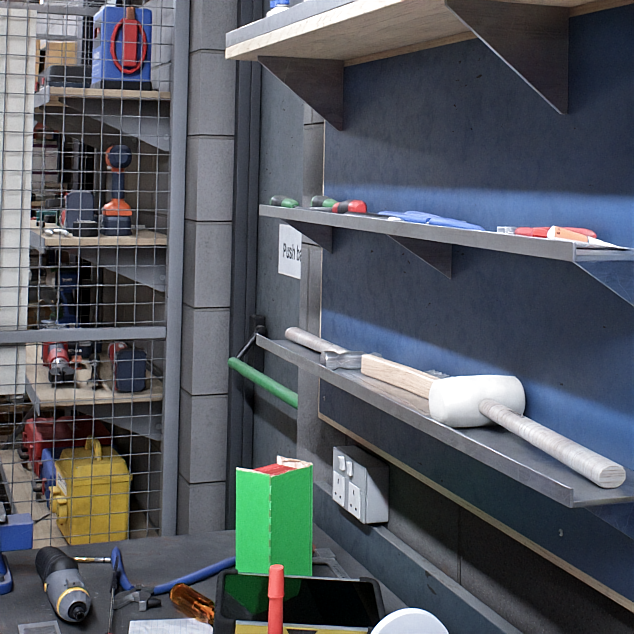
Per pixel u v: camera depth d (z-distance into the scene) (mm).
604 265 1143
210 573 1798
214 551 1926
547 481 1116
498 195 1489
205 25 3159
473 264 1548
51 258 5915
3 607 1665
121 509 3332
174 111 3256
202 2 3158
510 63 1315
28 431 4268
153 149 3714
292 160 2880
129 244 3239
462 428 1378
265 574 1643
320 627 1524
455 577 1615
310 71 2018
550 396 1353
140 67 3375
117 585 1761
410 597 1688
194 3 3242
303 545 1772
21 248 3115
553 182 1363
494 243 1233
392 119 1825
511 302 1448
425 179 1701
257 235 3150
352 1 1479
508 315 1454
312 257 2229
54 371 3356
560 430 1330
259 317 3043
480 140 1541
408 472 1725
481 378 1388
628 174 1222
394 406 1467
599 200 1272
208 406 3125
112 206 3346
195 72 3201
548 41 1334
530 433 1249
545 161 1382
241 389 3119
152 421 3400
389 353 1804
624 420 1214
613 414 1233
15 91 3140
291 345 2005
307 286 2250
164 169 3544
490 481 1483
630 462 1201
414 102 1748
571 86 1334
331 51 1897
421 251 1594
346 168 2009
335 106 2032
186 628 1596
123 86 3354
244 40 1953
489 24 1307
